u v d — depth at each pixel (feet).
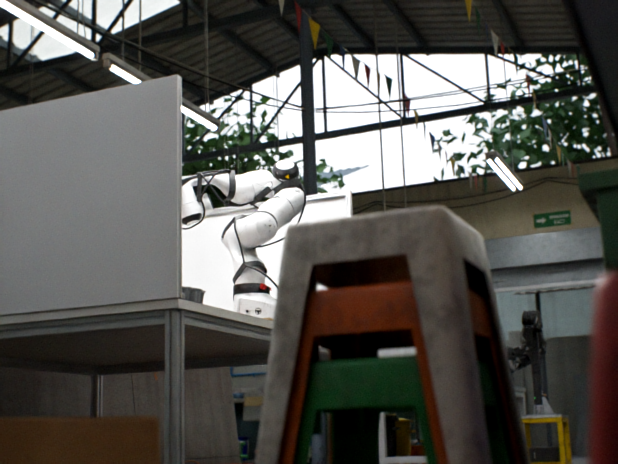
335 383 4.288
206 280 13.564
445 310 4.102
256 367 36.475
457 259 4.249
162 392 16.654
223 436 18.298
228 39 35.915
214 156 39.270
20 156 9.241
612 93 3.457
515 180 29.835
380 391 4.186
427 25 34.894
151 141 8.649
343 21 34.872
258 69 39.579
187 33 27.472
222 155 39.160
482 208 33.977
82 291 8.627
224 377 18.905
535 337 22.274
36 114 9.265
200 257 13.680
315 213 13.080
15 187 9.189
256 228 10.497
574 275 31.884
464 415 3.935
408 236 4.276
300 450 4.259
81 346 11.069
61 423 4.247
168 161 8.530
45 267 8.850
